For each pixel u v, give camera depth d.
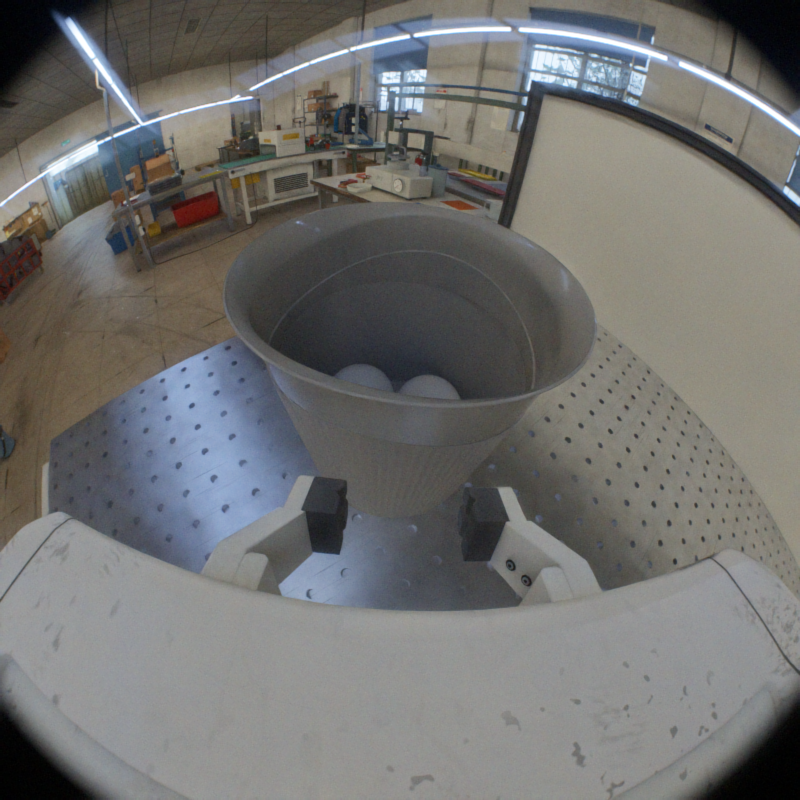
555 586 0.051
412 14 2.494
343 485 0.084
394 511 0.334
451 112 3.588
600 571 0.323
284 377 0.166
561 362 0.187
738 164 0.191
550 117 0.477
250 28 2.780
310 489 0.081
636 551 0.337
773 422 0.326
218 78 5.299
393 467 0.211
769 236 0.216
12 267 1.977
